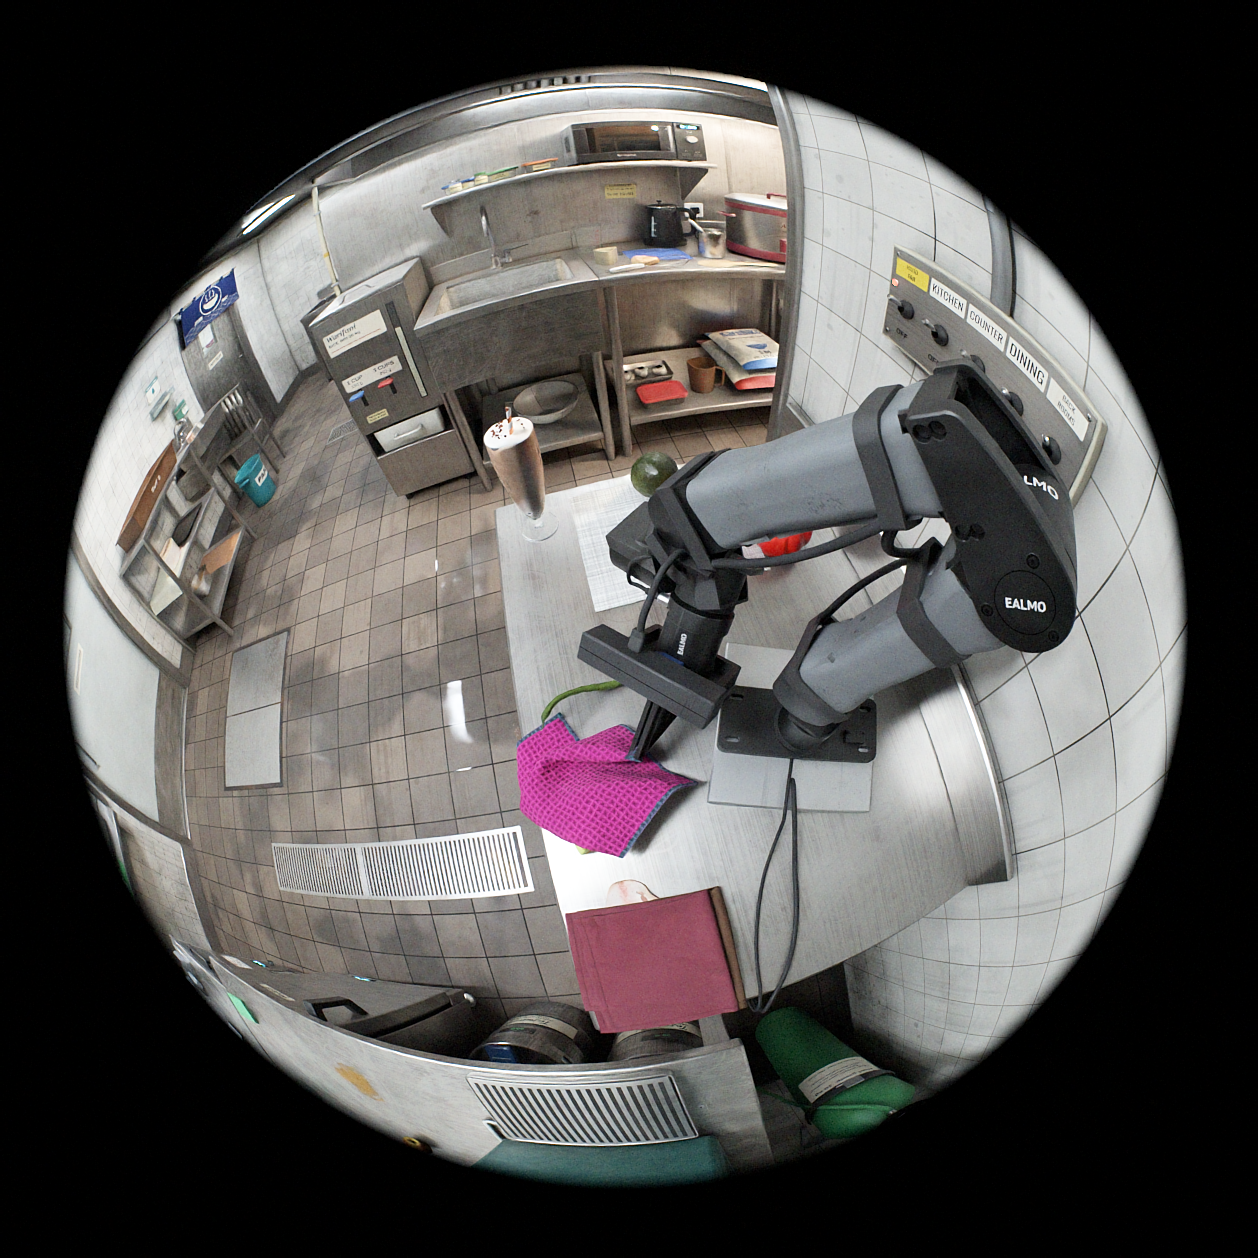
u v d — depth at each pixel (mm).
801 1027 678
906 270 238
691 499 292
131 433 678
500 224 1199
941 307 228
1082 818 181
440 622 1564
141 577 1124
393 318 1118
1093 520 169
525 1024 732
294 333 2588
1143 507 82
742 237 1147
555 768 485
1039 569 118
